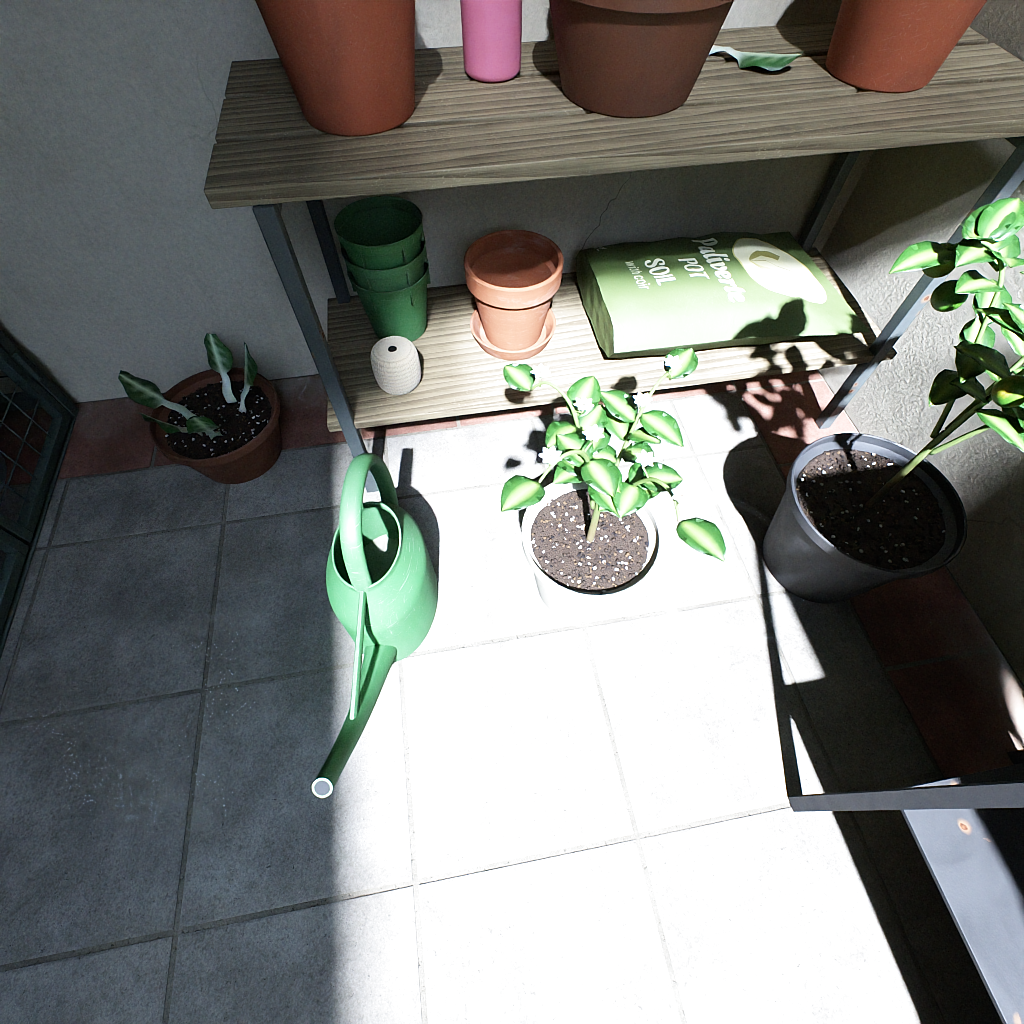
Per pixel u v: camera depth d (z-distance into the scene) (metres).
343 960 0.665
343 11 0.496
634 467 0.605
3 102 0.709
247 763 0.779
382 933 0.679
